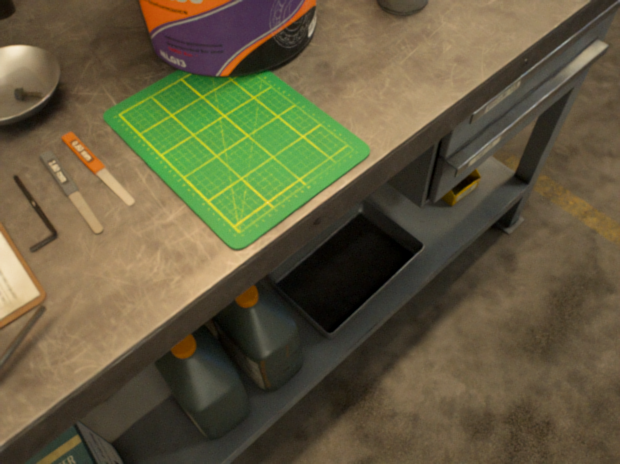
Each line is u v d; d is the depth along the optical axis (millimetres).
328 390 1433
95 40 834
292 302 1283
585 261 1626
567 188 1779
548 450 1335
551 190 1776
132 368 583
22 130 731
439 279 1606
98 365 545
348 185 669
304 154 687
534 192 1774
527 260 1633
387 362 1471
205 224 637
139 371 597
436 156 963
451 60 784
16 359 551
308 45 812
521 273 1610
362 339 1291
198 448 1151
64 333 565
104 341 559
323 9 860
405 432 1369
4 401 527
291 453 1349
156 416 1191
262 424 1175
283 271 1365
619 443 1339
